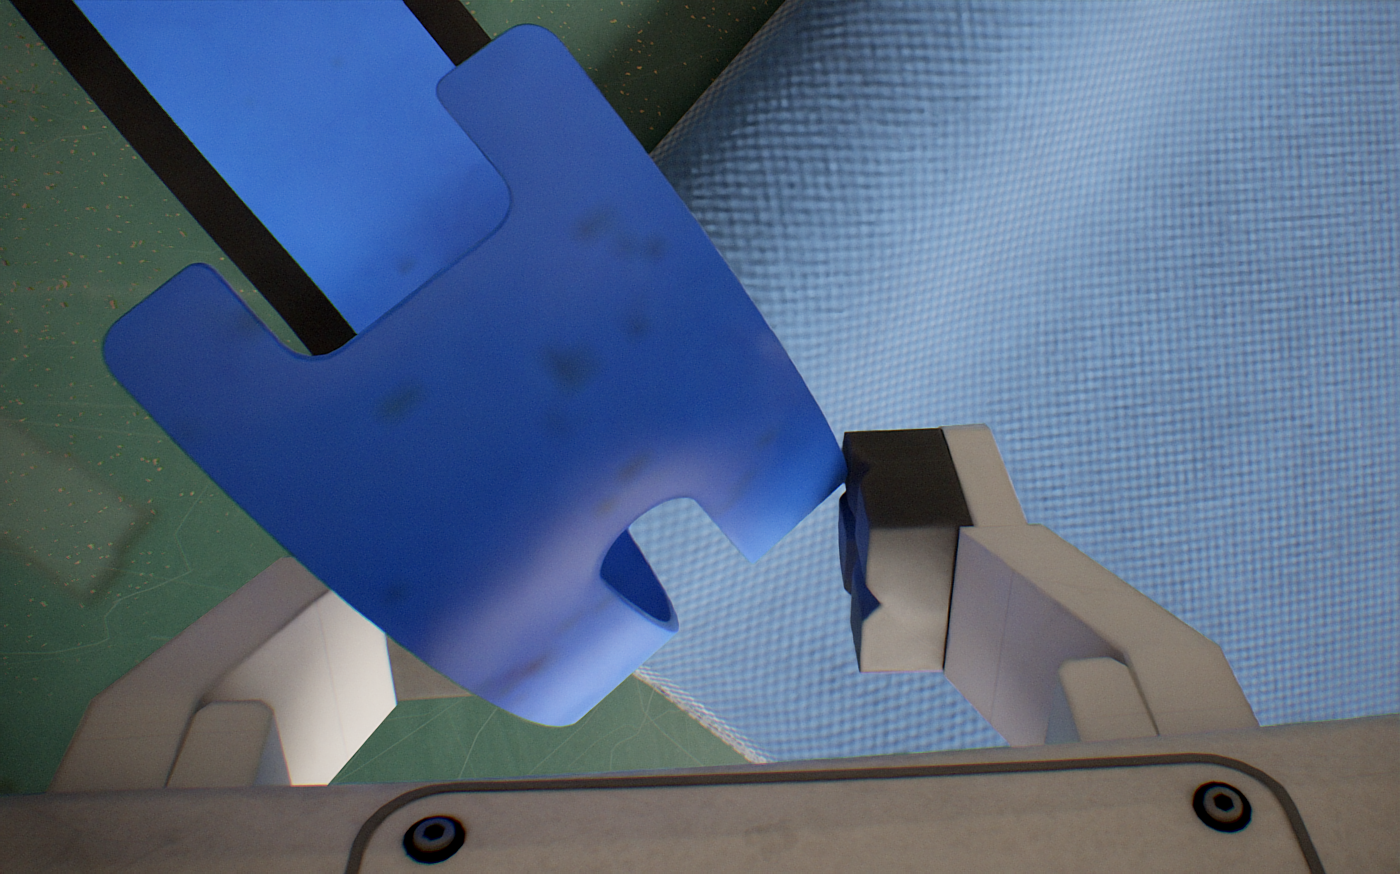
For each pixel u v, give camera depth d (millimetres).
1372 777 80
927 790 78
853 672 289
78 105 251
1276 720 315
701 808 77
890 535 114
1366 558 319
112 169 253
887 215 259
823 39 260
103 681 257
